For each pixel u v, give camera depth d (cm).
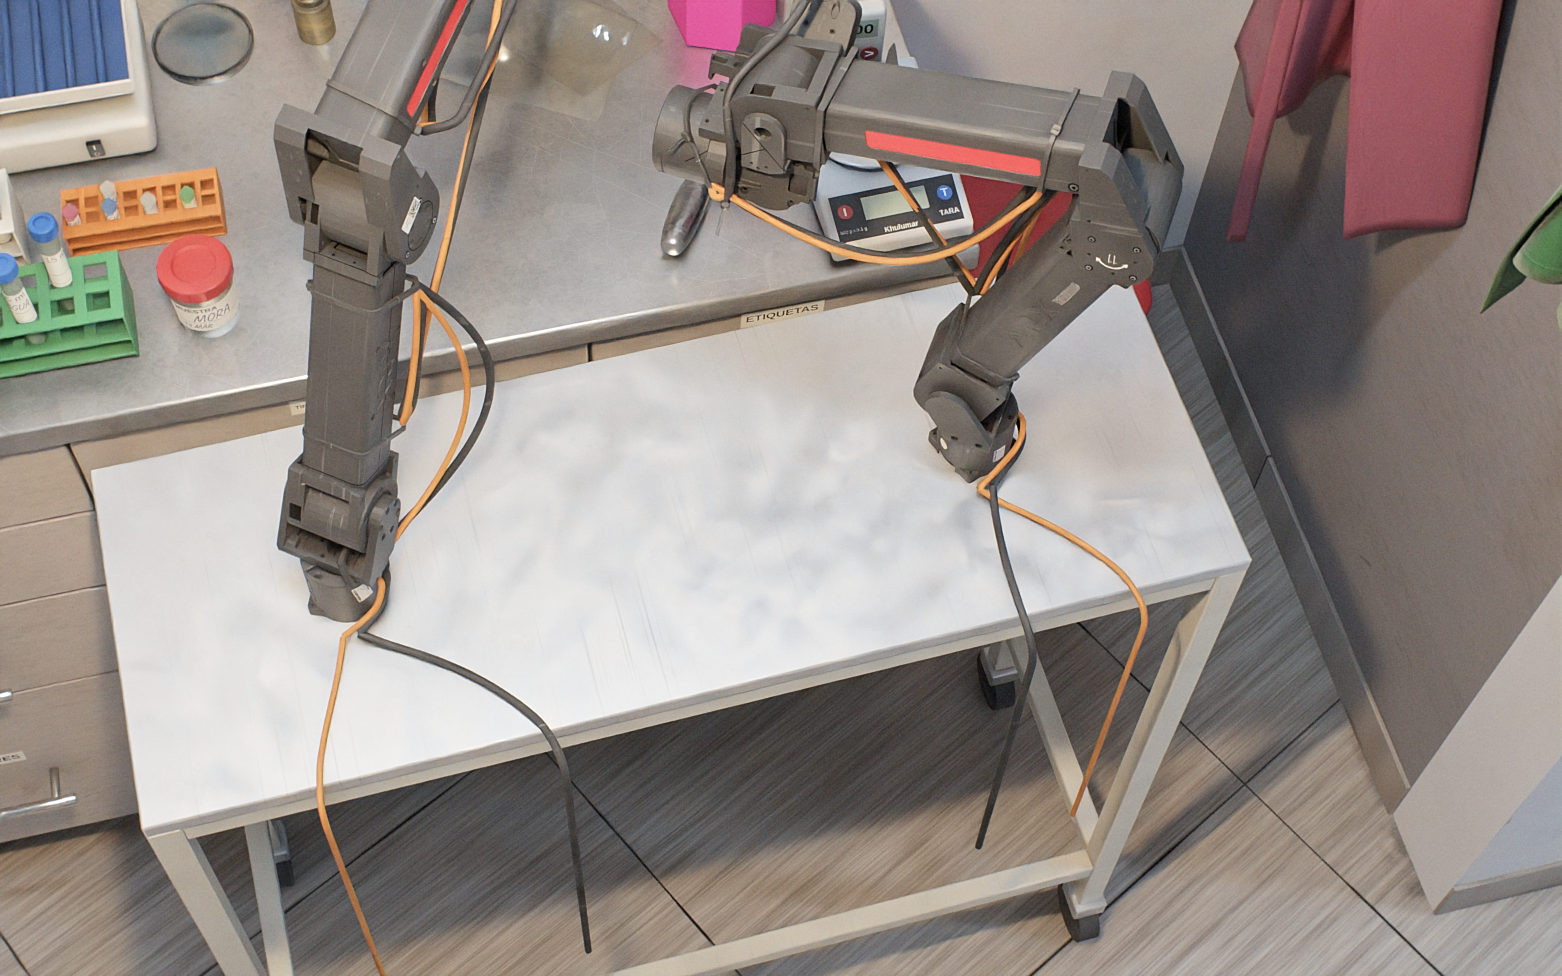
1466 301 219.1
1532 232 168.5
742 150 156.0
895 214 190.0
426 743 169.6
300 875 255.7
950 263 169.0
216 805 166.7
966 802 262.1
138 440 187.4
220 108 197.4
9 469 186.4
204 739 169.4
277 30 202.1
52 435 181.5
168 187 191.0
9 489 188.8
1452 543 232.7
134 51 194.1
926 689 269.3
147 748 168.9
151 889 254.4
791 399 186.0
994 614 176.3
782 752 264.7
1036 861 258.6
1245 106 264.1
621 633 174.7
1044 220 253.5
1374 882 258.2
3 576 200.1
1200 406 290.7
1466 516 228.3
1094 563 178.8
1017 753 265.4
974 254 192.1
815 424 184.8
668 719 174.8
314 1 196.9
